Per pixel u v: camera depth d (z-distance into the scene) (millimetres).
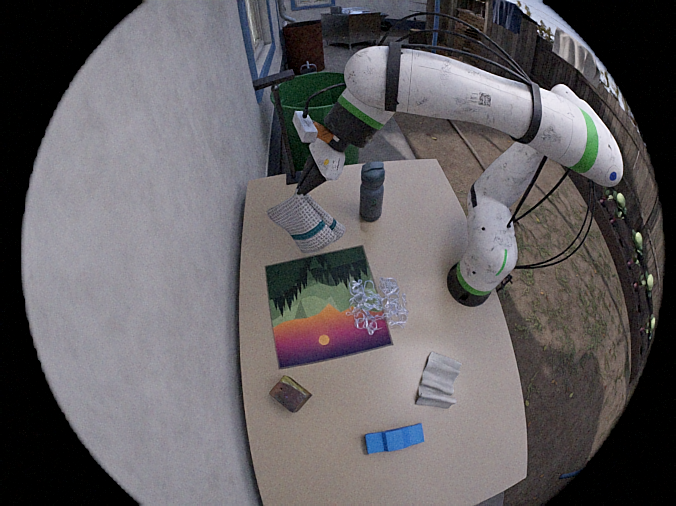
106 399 198
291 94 1740
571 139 247
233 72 957
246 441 629
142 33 236
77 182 203
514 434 522
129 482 117
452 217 916
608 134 214
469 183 2103
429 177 1019
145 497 121
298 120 459
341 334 725
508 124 293
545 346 1360
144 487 147
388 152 2301
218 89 792
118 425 195
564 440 930
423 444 554
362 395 639
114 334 271
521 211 1946
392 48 268
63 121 120
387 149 2323
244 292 798
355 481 508
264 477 509
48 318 123
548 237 1806
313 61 3211
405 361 680
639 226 1619
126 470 138
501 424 550
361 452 555
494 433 539
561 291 1555
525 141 303
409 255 844
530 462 933
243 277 824
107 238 288
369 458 544
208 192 732
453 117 321
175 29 373
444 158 2267
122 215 331
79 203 214
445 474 494
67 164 169
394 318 744
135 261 363
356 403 628
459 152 2320
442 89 280
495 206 618
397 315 748
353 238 883
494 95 268
